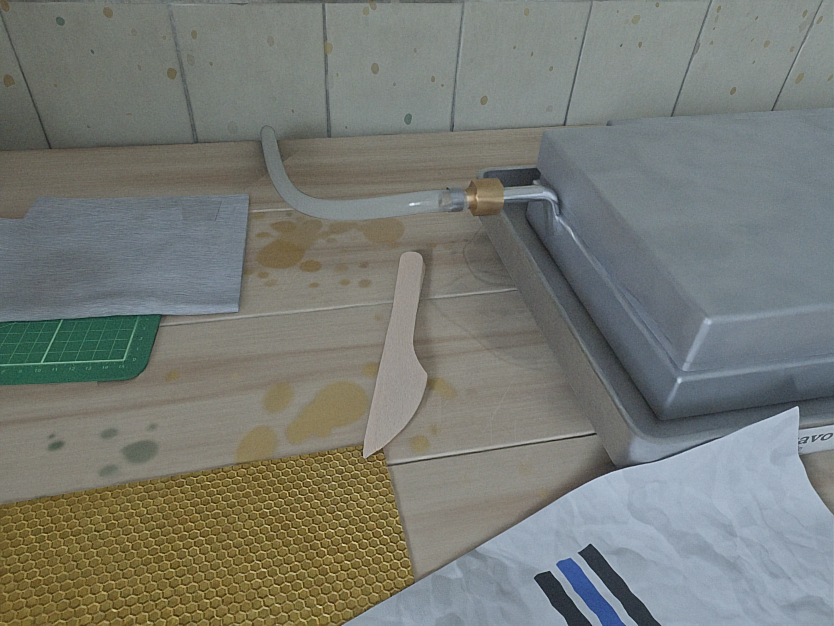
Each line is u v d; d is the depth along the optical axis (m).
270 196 0.577
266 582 0.301
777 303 0.329
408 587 0.302
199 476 0.344
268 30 0.656
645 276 0.365
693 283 0.338
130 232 0.512
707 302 0.326
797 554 0.325
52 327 0.426
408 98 0.737
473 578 0.306
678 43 0.767
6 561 0.304
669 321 0.347
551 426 0.386
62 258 0.477
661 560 0.318
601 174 0.429
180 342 0.425
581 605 0.299
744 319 0.321
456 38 0.703
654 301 0.359
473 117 0.771
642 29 0.745
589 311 0.437
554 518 0.330
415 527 0.329
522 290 0.450
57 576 0.299
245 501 0.334
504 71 0.741
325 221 0.549
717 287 0.337
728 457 0.332
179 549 0.312
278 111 0.713
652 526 0.330
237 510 0.330
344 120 0.737
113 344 0.416
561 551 0.318
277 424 0.376
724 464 0.334
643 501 0.334
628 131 0.485
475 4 0.684
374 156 0.648
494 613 0.294
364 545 0.318
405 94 0.733
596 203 0.412
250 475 0.346
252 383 0.400
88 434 0.364
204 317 0.446
